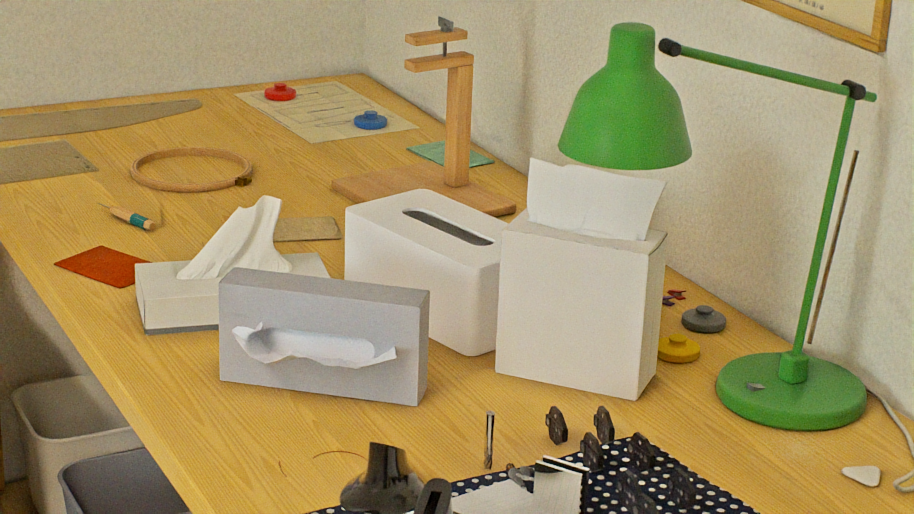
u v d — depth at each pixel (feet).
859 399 6.372
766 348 6.920
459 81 8.195
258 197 8.320
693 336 7.002
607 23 7.963
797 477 5.943
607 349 6.409
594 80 5.641
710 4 7.225
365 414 6.260
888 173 6.377
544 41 8.502
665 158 5.584
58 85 9.645
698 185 7.486
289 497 5.690
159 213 8.071
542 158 8.681
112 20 9.657
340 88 10.064
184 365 6.580
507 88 8.908
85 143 8.975
